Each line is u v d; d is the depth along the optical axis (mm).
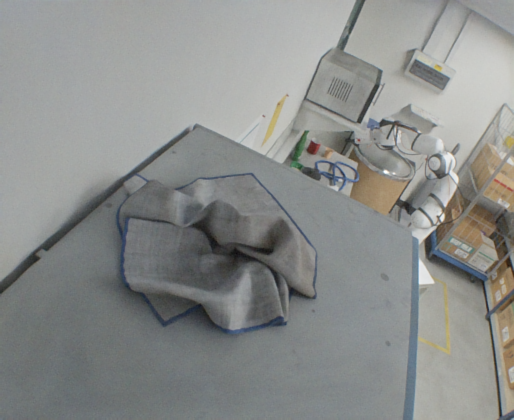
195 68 556
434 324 3148
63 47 274
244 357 358
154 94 474
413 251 602
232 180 563
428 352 2880
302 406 338
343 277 489
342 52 2294
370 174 2960
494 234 4083
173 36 441
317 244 521
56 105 303
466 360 2938
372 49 3597
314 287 456
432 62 3374
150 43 400
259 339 379
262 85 1033
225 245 431
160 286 356
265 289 409
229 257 436
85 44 298
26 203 321
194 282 404
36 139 297
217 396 319
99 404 277
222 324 366
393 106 3849
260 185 577
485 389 2752
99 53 324
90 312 336
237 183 561
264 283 413
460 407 2548
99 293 354
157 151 574
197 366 335
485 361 2997
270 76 1072
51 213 370
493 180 3155
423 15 3244
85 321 327
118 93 392
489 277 3798
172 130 591
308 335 403
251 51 780
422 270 2260
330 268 494
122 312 349
